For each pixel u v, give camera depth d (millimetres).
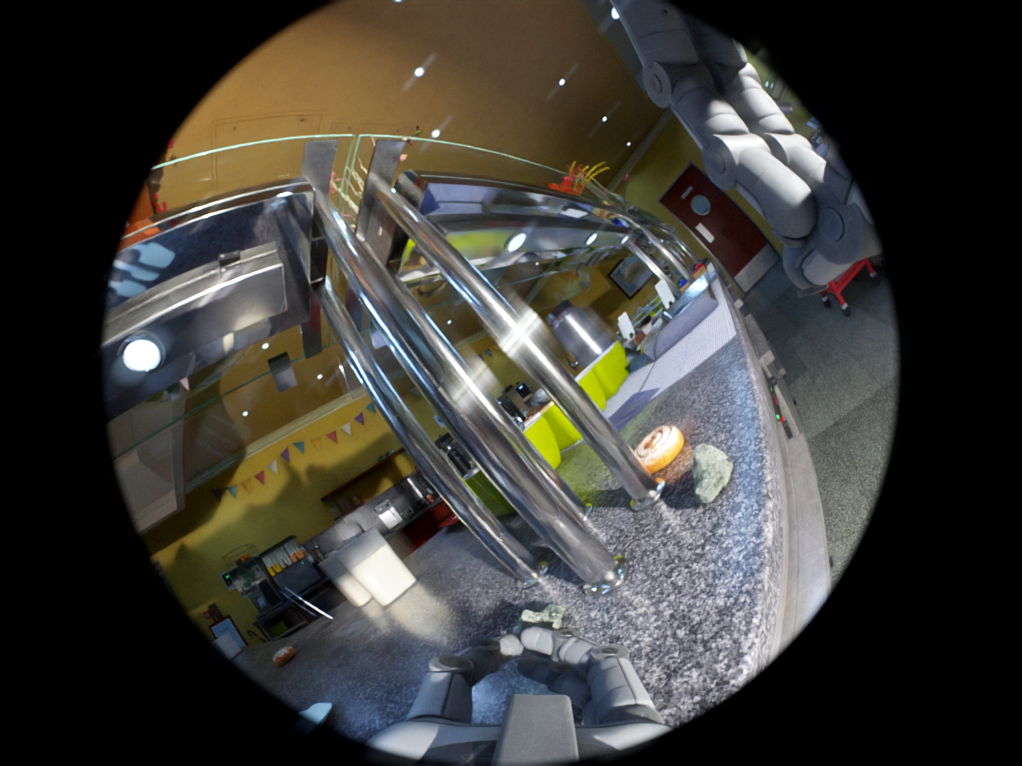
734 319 422
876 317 518
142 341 107
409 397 4445
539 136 2168
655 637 85
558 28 1012
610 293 4890
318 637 349
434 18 686
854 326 694
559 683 75
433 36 807
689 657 59
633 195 3832
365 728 75
